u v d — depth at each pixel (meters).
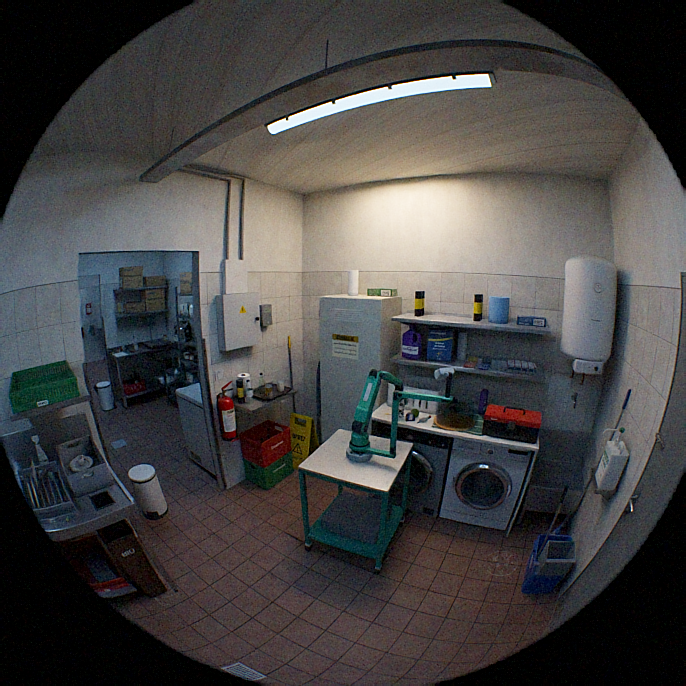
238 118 1.092
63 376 1.286
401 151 1.972
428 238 2.584
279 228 2.960
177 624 0.942
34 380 1.096
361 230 2.904
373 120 1.515
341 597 1.489
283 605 1.383
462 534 2.029
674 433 0.604
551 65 0.503
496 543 1.852
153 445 3.188
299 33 0.725
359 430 1.846
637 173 0.975
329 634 1.159
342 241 3.029
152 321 4.853
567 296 1.816
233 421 2.454
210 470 2.778
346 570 1.744
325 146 1.910
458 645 0.940
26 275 1.017
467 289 2.478
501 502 1.924
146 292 4.526
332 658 0.942
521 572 1.471
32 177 0.814
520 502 1.831
